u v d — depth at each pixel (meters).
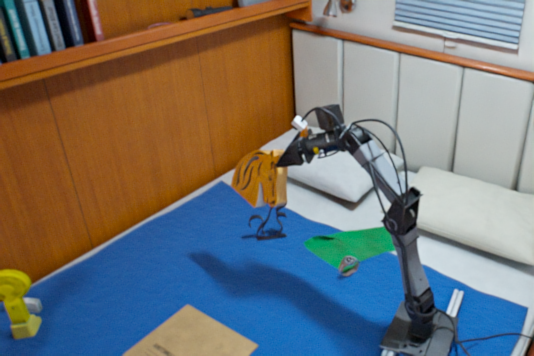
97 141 1.767
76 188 1.746
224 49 2.164
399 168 2.421
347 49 2.330
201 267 1.739
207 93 2.147
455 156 2.265
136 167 1.936
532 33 1.936
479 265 1.830
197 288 1.652
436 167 2.337
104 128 1.777
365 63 2.310
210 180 2.301
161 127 1.987
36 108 1.561
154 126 1.958
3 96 1.473
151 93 1.906
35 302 1.513
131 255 1.774
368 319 1.573
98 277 1.672
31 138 1.572
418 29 2.137
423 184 2.055
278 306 1.601
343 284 1.702
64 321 1.506
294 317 1.565
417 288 1.406
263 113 2.496
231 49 2.199
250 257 1.797
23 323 1.433
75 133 1.691
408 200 1.338
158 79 1.916
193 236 1.882
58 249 1.748
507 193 2.029
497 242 1.811
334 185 2.092
